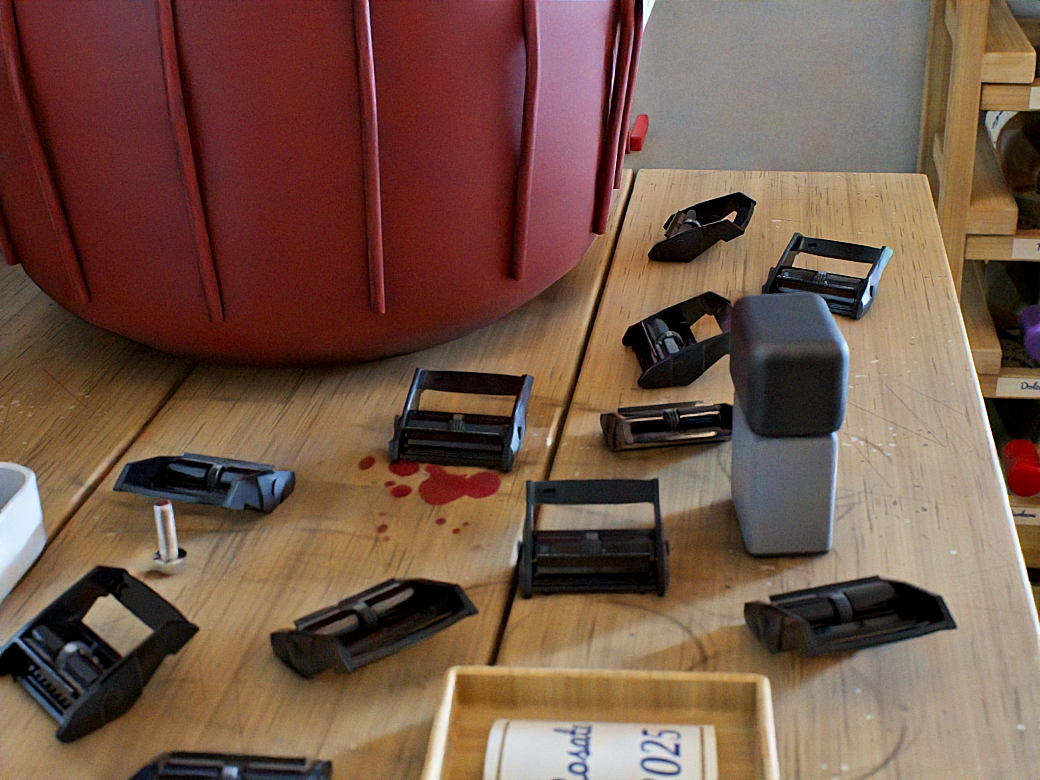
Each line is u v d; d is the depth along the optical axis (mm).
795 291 702
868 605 463
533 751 405
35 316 719
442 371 604
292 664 461
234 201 579
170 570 510
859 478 556
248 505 533
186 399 633
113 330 643
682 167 1615
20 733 438
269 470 551
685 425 577
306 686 454
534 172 620
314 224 585
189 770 401
